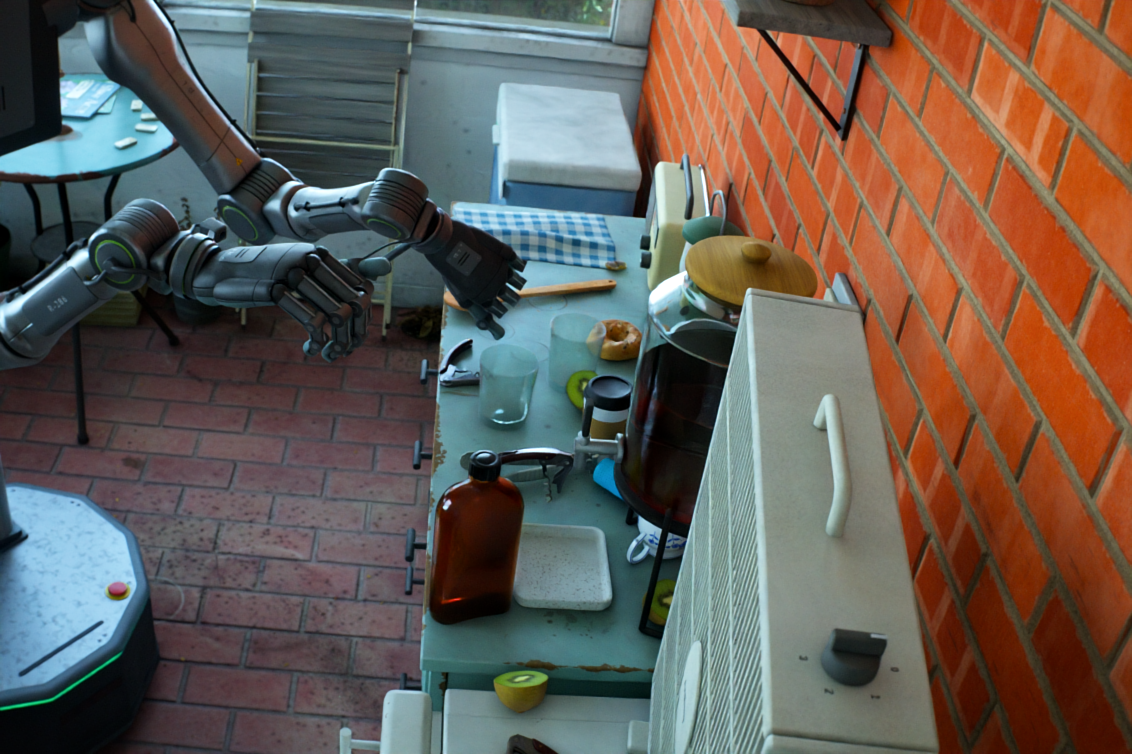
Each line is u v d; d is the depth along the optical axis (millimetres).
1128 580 793
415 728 1247
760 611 735
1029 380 967
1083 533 857
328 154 3250
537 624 1363
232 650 2372
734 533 913
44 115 1632
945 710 1063
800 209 1668
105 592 2102
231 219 1844
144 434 2892
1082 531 859
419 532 2741
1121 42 841
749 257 1206
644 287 2021
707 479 1139
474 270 1710
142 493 2717
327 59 3026
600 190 2667
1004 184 1038
